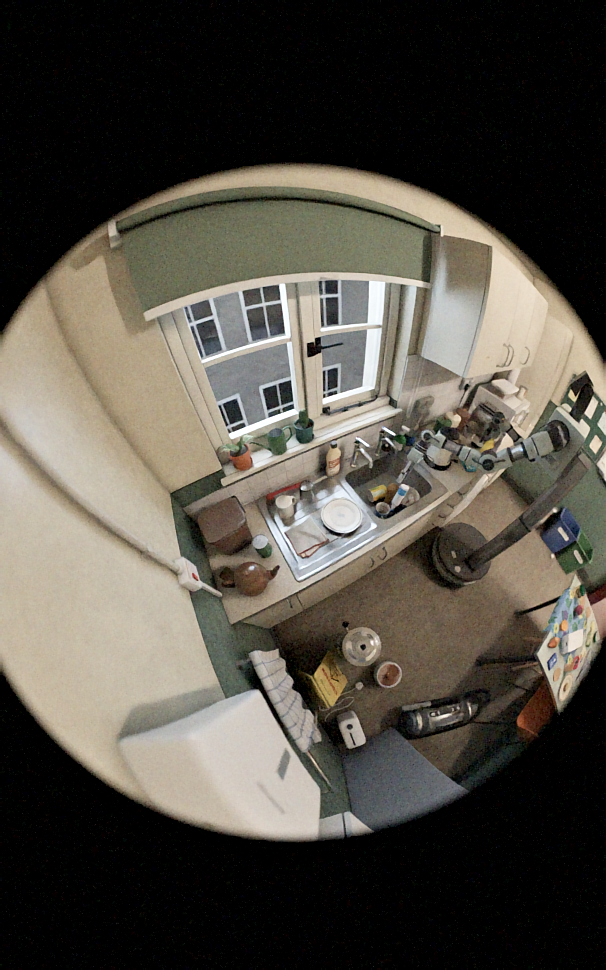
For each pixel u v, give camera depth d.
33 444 0.183
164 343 0.467
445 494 1.041
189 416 0.669
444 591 1.551
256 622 1.091
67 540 0.237
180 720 0.228
